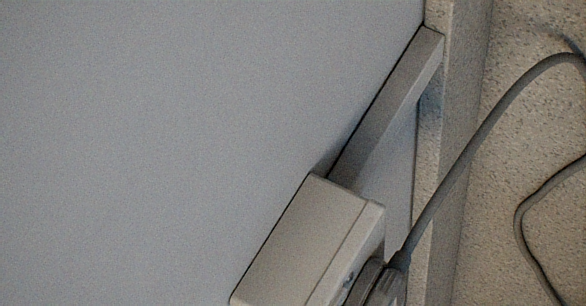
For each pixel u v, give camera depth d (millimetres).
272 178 610
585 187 930
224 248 590
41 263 419
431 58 727
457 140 895
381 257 696
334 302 632
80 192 423
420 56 727
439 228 988
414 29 733
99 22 383
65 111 389
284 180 629
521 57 838
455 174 712
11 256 397
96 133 415
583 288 1066
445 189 706
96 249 456
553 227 1006
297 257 637
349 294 657
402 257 683
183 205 517
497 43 840
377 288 655
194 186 519
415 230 692
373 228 645
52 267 428
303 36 561
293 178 642
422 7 728
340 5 589
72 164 409
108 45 396
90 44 384
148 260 508
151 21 416
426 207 699
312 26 566
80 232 437
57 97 380
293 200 653
